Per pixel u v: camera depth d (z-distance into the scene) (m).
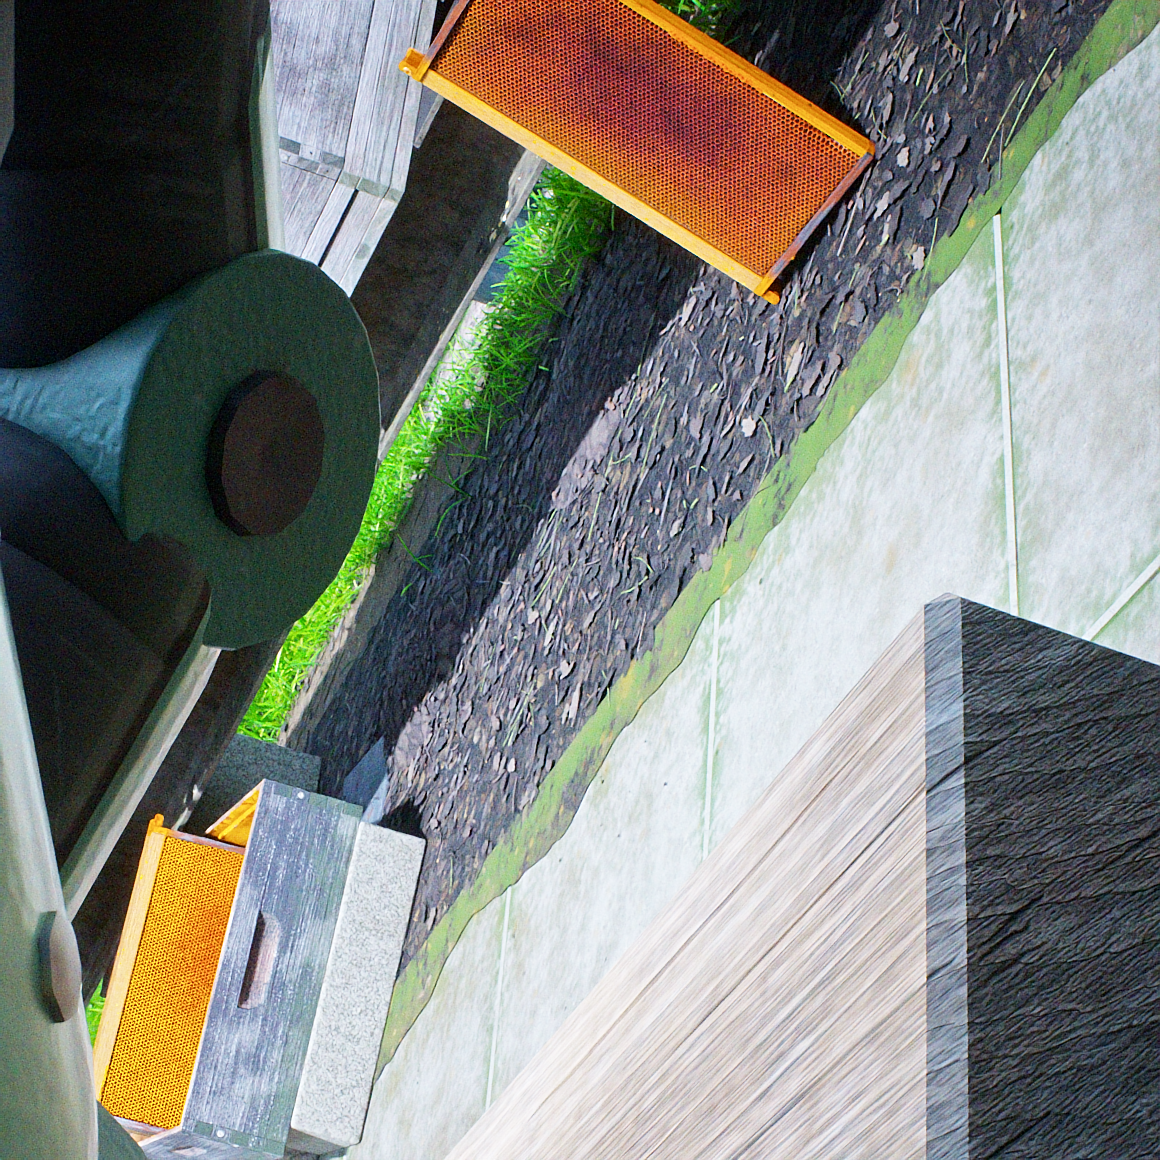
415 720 3.995
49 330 0.077
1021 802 0.281
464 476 4.214
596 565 3.343
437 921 3.626
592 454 3.487
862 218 2.748
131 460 0.076
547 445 3.689
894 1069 0.269
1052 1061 0.265
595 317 3.586
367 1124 3.683
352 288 3.067
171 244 0.076
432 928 3.641
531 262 4.056
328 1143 3.746
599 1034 0.361
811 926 0.301
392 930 3.754
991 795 0.280
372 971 3.734
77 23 0.073
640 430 3.316
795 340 2.851
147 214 0.075
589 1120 0.355
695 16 3.638
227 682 3.942
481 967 3.355
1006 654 0.291
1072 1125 0.261
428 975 3.582
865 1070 0.276
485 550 3.930
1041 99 2.365
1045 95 2.351
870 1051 0.276
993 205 2.404
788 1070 0.296
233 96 0.076
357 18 3.022
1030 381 2.224
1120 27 2.229
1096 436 2.073
